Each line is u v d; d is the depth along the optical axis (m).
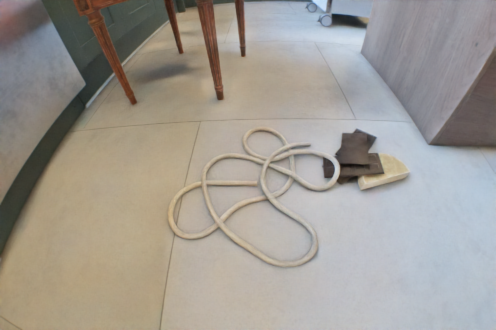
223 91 0.620
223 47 0.909
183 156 0.501
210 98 0.645
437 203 0.377
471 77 0.312
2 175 0.316
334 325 0.266
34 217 0.400
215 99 0.640
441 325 0.230
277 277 0.324
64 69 0.491
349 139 0.484
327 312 0.281
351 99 0.615
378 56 0.701
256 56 0.824
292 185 0.436
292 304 0.295
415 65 0.500
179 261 0.347
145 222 0.396
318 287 0.308
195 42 0.986
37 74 0.398
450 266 0.290
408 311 0.259
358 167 0.412
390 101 0.608
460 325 0.220
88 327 0.261
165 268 0.339
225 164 0.479
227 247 0.362
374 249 0.337
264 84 0.680
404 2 0.479
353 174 0.410
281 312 0.288
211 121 0.575
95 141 0.561
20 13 0.302
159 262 0.346
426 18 0.409
